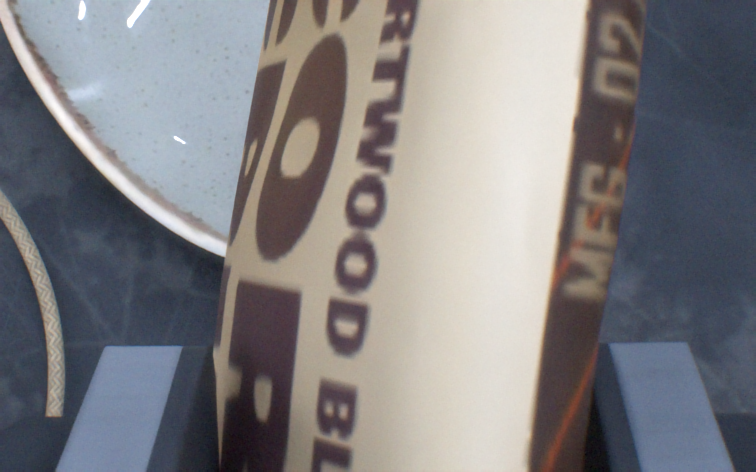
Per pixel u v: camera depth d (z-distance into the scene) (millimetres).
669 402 115
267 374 124
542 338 107
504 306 107
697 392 117
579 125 108
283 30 144
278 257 126
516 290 107
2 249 435
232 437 131
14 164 440
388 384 110
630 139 111
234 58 437
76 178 438
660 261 421
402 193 111
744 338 415
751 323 415
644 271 421
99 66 432
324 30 130
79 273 432
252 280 130
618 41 109
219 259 430
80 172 438
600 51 109
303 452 118
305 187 124
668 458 108
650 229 423
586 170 108
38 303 431
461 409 107
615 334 417
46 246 434
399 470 108
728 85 430
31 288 432
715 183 424
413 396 108
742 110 428
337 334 115
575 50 108
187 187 419
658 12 436
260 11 439
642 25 111
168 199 413
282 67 141
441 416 107
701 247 421
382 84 116
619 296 420
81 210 436
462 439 107
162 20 440
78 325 429
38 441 124
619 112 109
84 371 426
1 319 430
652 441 110
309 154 125
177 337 426
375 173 115
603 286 110
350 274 115
